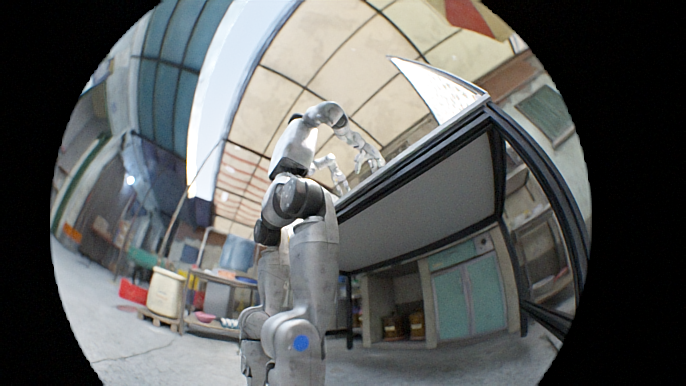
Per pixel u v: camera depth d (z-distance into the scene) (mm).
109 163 1340
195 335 908
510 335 326
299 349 201
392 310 1599
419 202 599
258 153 2831
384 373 583
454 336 680
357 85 1757
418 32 833
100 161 1006
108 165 1326
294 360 188
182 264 4481
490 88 909
